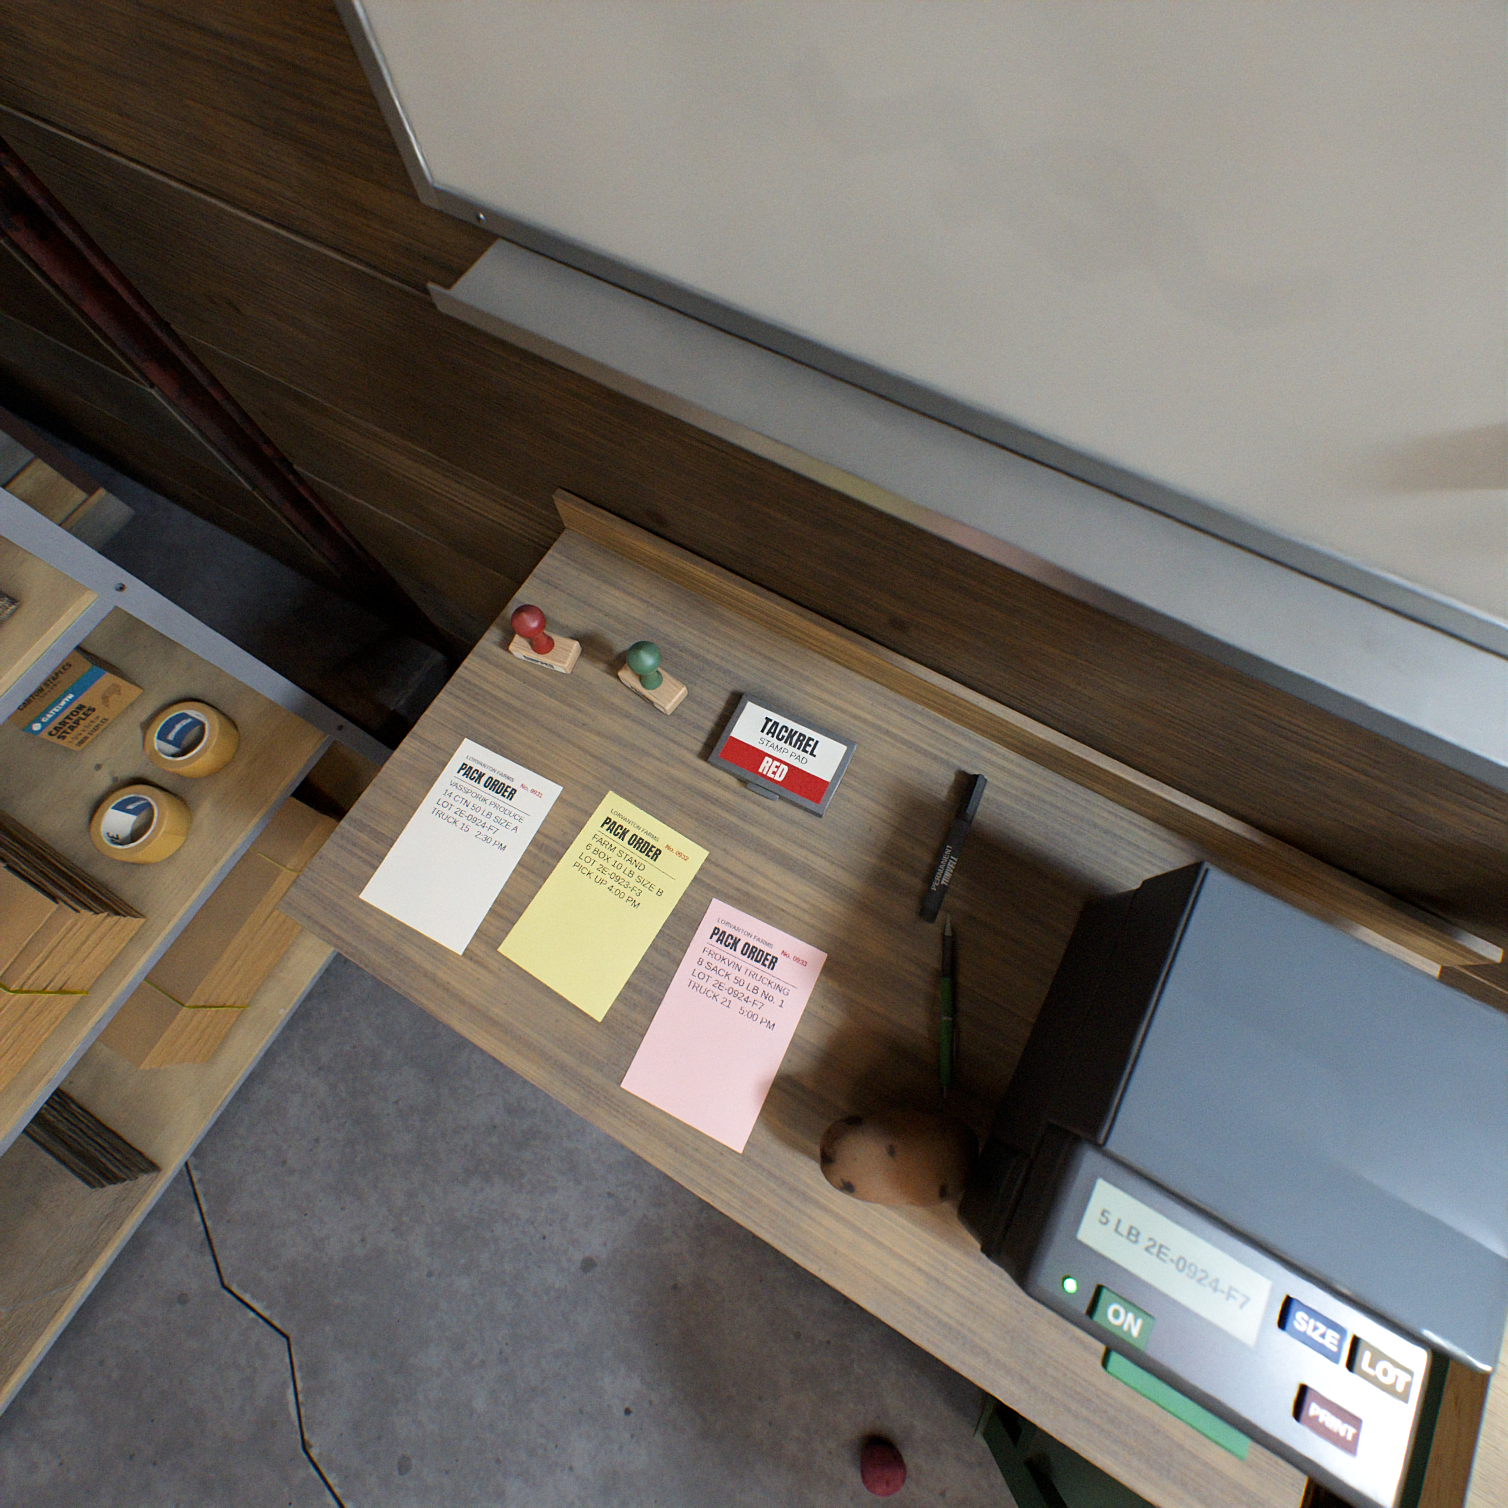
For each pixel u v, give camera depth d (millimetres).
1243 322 269
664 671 664
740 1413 1304
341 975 1571
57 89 576
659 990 591
